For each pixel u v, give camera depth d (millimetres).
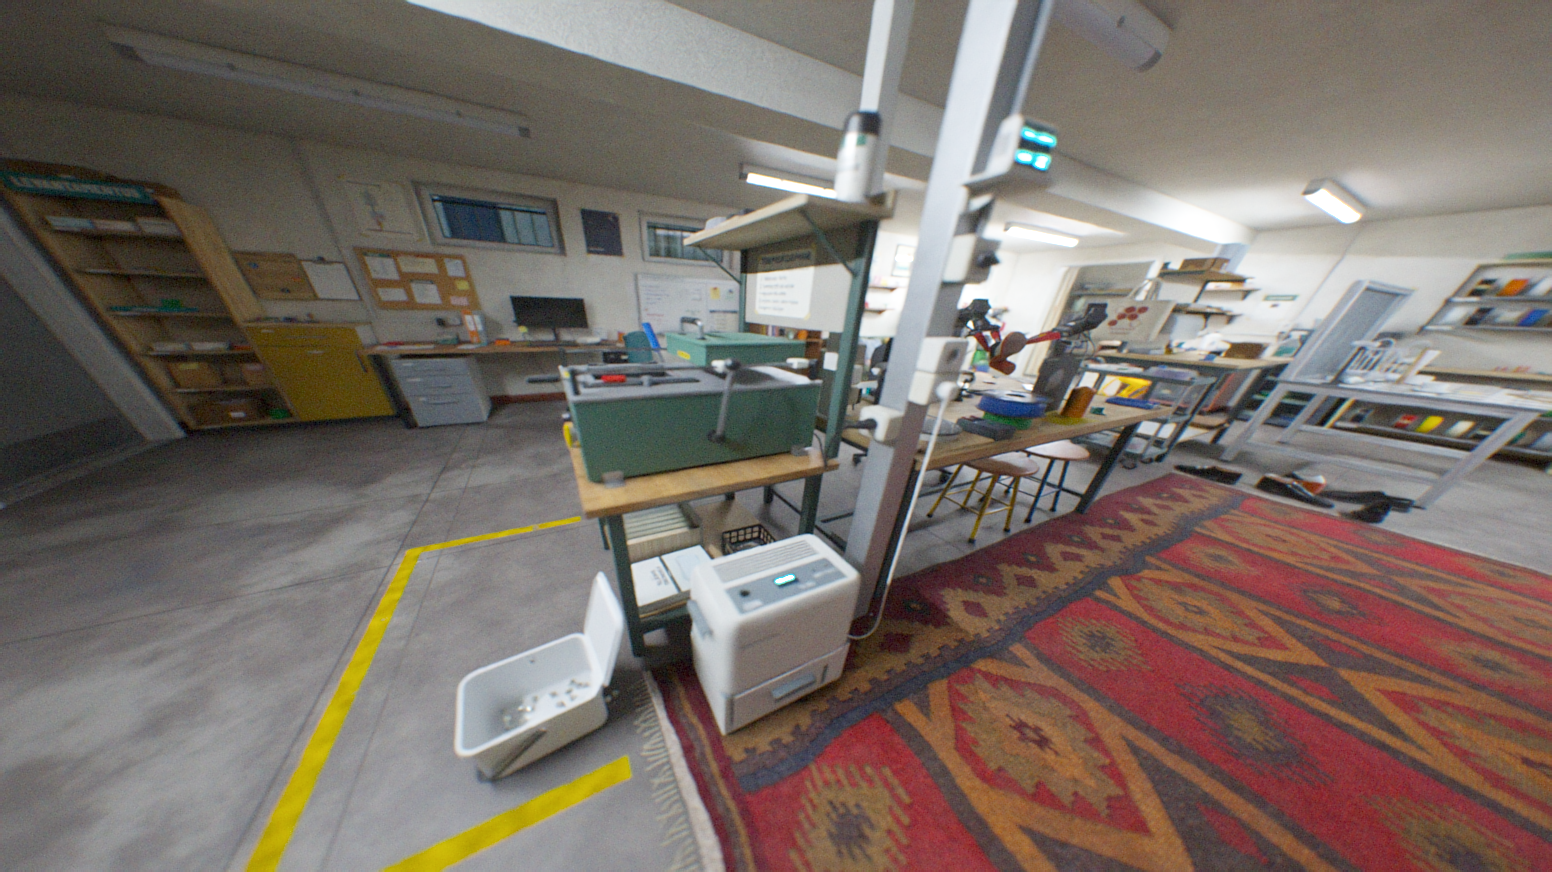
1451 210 2923
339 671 992
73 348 2108
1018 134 547
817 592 765
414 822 714
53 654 1009
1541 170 2153
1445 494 2313
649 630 1031
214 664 998
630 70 1225
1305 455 2412
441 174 2673
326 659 1023
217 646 1048
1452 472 2008
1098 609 1292
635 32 1177
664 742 858
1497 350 2947
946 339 722
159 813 713
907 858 686
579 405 739
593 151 2379
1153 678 1049
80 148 2040
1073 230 4054
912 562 1506
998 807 762
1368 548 1707
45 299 2003
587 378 859
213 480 1944
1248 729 925
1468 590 1455
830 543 1609
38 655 1005
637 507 786
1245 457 2828
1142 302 2464
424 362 2626
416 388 2675
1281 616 1289
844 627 875
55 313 2036
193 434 2535
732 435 939
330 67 1586
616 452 821
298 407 2673
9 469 1785
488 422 2993
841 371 913
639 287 3566
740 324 1329
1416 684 1058
